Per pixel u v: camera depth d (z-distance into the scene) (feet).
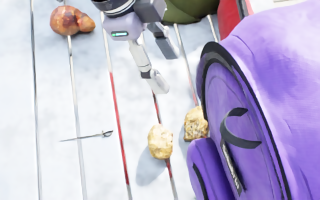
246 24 1.396
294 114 1.165
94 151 2.378
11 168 2.333
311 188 1.118
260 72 1.264
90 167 2.331
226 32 2.491
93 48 2.733
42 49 2.735
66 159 2.356
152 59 2.683
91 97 2.552
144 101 2.533
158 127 2.347
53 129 2.449
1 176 2.310
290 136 1.151
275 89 1.224
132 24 1.367
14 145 2.402
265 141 1.185
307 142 1.124
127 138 2.415
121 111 2.502
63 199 2.243
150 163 2.338
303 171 1.124
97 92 2.568
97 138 2.417
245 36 1.357
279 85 1.219
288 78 1.207
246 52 1.314
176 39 2.759
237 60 1.306
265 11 1.410
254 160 1.291
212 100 1.650
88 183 2.285
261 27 1.331
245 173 1.378
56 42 2.762
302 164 1.126
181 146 2.386
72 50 2.728
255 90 1.243
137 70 2.643
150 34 2.782
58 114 2.497
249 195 1.392
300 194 1.119
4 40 2.778
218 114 1.558
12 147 2.396
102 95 2.557
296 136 1.144
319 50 1.228
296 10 1.366
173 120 2.468
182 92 2.560
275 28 1.300
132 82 2.600
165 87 1.622
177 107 2.510
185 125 2.408
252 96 1.192
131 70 2.644
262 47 1.281
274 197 1.201
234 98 1.357
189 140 2.390
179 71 2.635
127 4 1.350
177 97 2.543
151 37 2.770
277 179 1.162
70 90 2.578
